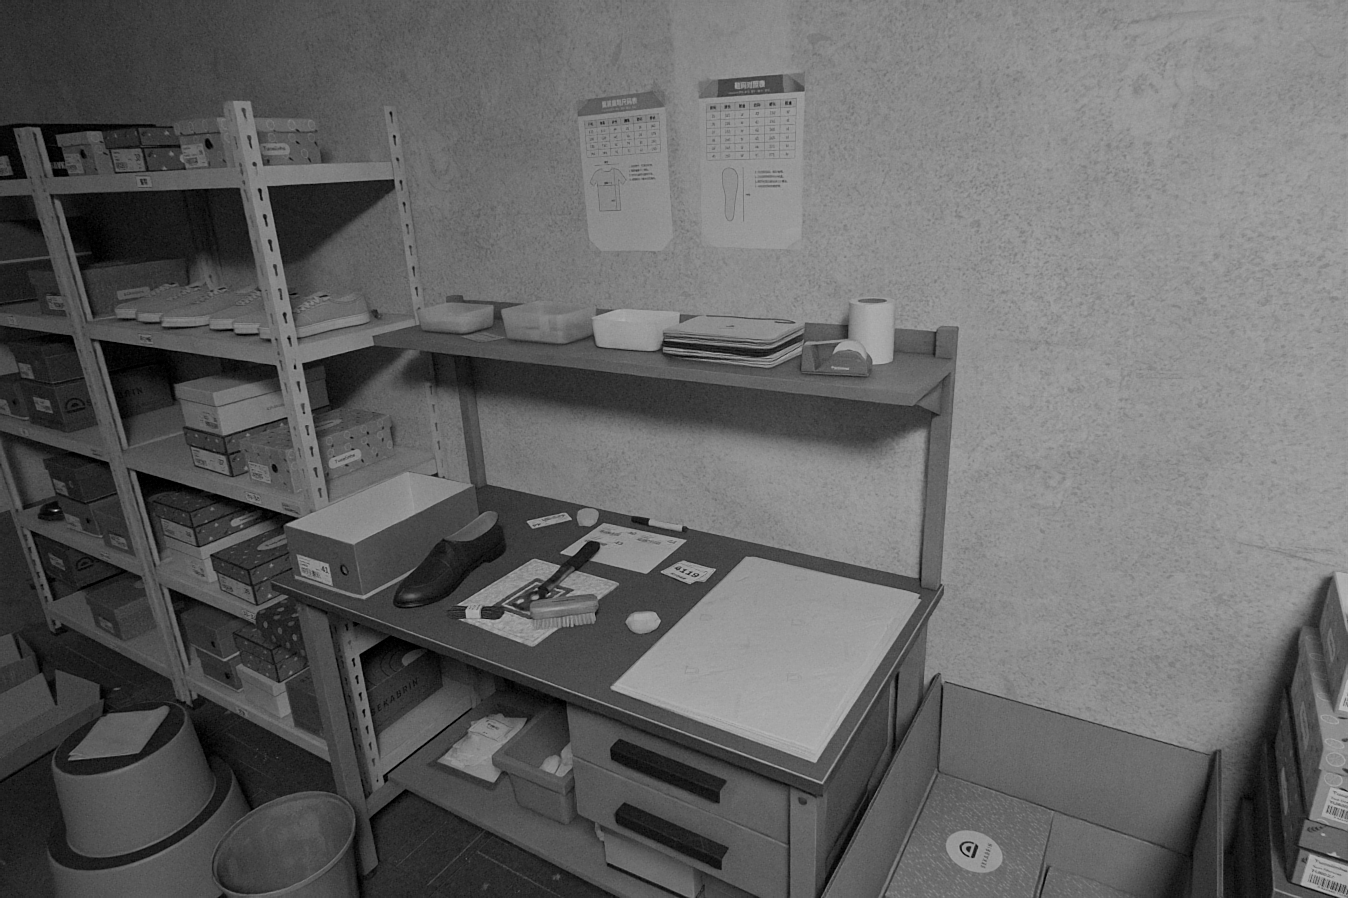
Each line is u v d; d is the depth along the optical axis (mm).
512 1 1679
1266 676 1322
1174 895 1487
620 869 1697
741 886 1310
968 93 1293
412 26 1834
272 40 2083
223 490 2091
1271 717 1337
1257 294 1177
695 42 1502
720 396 1704
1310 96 1083
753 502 1741
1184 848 1454
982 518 1490
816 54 1396
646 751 1324
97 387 2282
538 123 1736
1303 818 1041
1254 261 1167
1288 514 1239
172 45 2301
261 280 1733
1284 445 1215
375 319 2070
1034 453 1407
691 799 1310
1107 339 1295
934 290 1412
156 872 1804
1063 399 1356
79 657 2935
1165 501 1322
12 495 2930
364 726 2099
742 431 1702
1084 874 1569
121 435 2352
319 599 1615
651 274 1702
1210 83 1133
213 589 2329
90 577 2908
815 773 1100
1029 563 1469
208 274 2497
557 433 1978
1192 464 1286
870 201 1423
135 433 2515
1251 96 1114
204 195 2423
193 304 2104
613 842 1681
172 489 2743
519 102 1745
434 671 2431
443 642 1444
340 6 1928
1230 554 1296
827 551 1682
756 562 1647
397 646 2424
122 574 3274
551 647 1414
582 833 1804
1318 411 1181
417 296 2078
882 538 1607
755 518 1750
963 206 1347
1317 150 1096
